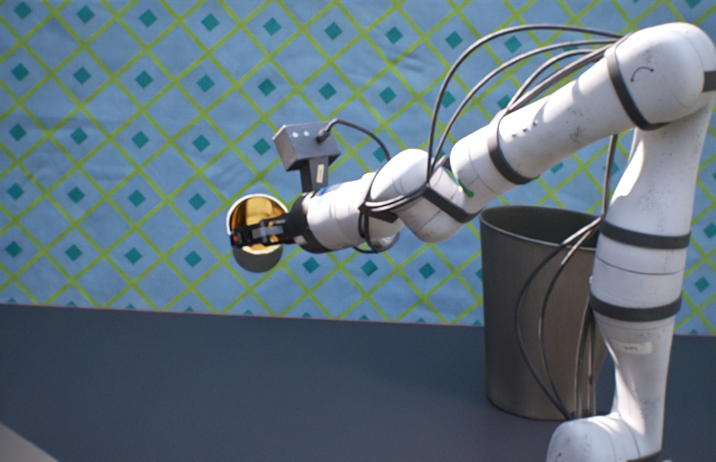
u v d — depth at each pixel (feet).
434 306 9.350
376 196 5.620
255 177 8.962
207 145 8.867
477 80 8.950
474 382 8.607
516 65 8.952
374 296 9.281
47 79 8.633
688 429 8.272
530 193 9.205
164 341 8.721
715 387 8.862
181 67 8.709
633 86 4.964
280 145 6.147
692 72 4.896
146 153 8.836
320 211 5.971
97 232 8.943
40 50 8.577
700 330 9.629
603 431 5.393
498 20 8.856
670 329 5.283
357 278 9.232
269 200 6.556
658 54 4.904
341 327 9.189
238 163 8.923
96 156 8.804
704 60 4.985
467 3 8.803
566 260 5.466
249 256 6.496
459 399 8.369
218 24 8.661
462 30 8.848
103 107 8.723
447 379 8.611
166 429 7.668
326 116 8.904
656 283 5.165
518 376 8.160
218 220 9.013
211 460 7.402
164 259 9.045
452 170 5.687
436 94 8.945
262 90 8.809
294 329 9.087
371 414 8.079
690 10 8.981
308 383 8.374
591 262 7.882
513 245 7.965
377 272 9.236
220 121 8.834
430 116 8.982
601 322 5.301
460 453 7.742
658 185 5.183
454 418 8.131
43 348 8.451
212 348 8.696
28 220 8.869
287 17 8.698
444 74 8.915
